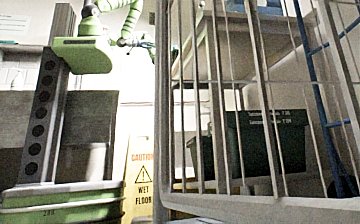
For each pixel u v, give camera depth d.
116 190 1.678
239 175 1.245
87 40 1.899
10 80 2.796
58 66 1.941
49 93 1.857
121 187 1.737
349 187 1.092
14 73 2.833
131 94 3.051
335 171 1.067
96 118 2.302
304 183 1.579
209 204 0.243
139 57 3.252
